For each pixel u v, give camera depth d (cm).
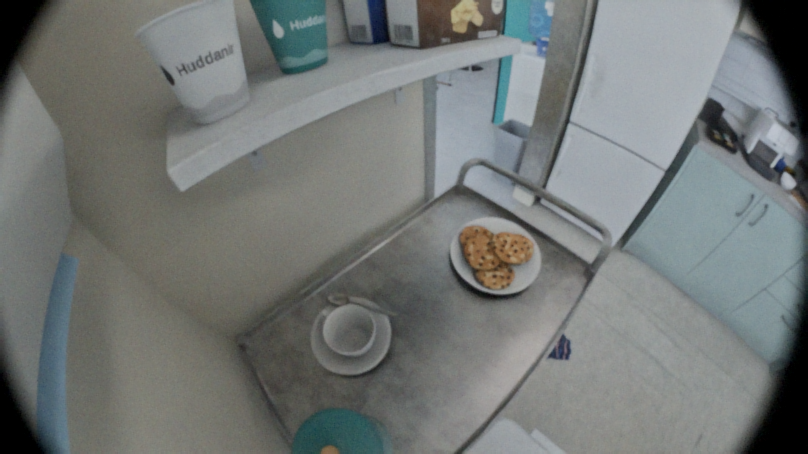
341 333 45.1
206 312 44.2
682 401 76.1
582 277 49.3
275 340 46.6
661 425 72.8
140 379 19.0
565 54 100.4
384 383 40.5
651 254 128.5
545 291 48.5
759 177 54.5
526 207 176.5
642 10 63.2
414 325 47.1
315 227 53.3
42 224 7.2
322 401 38.8
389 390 39.6
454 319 47.1
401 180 63.9
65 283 9.8
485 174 203.9
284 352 44.9
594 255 144.0
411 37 25.8
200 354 35.5
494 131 249.3
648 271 129.8
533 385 102.1
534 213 172.1
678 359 90.7
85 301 17.0
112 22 14.4
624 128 101.1
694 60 57.7
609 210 131.2
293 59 22.8
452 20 25.7
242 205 39.3
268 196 41.9
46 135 7.5
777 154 48.3
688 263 103.3
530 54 122.1
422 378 40.5
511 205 179.0
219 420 27.3
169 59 12.8
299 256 54.5
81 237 20.5
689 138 90.7
